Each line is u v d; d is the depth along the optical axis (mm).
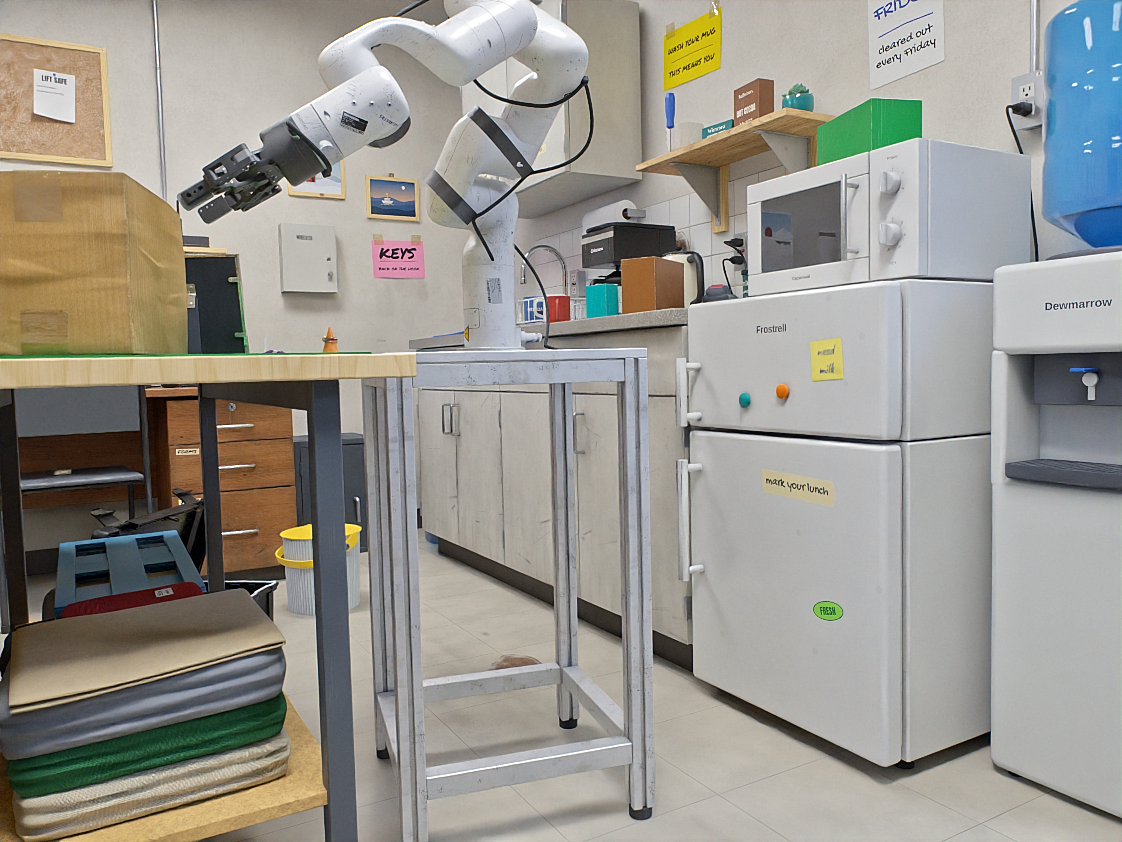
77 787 975
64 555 1739
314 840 1400
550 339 2528
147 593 1412
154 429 3486
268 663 1061
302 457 3495
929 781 1545
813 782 1552
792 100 2225
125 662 1019
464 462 3148
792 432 1670
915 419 1513
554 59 1292
